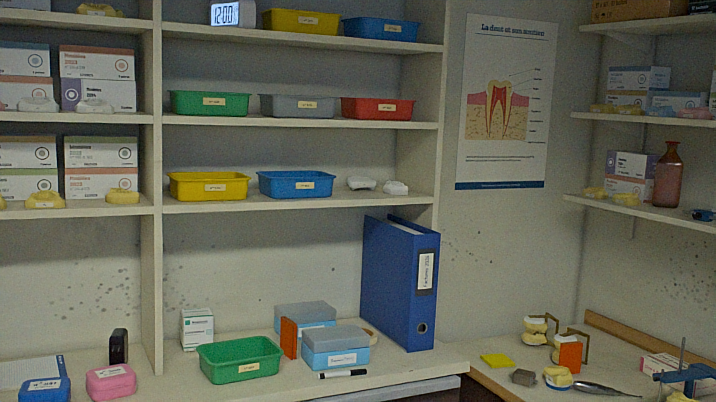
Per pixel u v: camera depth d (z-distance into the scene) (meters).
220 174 1.678
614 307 2.232
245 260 1.816
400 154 1.941
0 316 1.572
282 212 1.840
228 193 1.574
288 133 1.809
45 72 1.438
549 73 2.164
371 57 1.879
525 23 2.089
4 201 1.361
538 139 2.190
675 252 2.011
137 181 1.657
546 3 2.113
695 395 1.781
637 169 1.984
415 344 1.743
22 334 1.600
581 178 2.304
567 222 2.310
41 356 1.613
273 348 1.609
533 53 2.122
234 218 1.782
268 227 1.829
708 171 1.904
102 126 1.600
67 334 1.645
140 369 1.565
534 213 2.238
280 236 1.849
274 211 1.829
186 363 1.610
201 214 1.741
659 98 1.910
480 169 2.108
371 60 1.880
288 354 1.665
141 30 1.453
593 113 1.978
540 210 2.247
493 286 2.214
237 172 1.683
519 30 2.084
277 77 1.769
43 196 1.422
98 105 1.435
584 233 2.344
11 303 1.578
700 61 1.915
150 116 1.432
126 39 1.590
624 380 1.869
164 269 1.723
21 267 1.574
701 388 1.786
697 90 1.927
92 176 1.516
